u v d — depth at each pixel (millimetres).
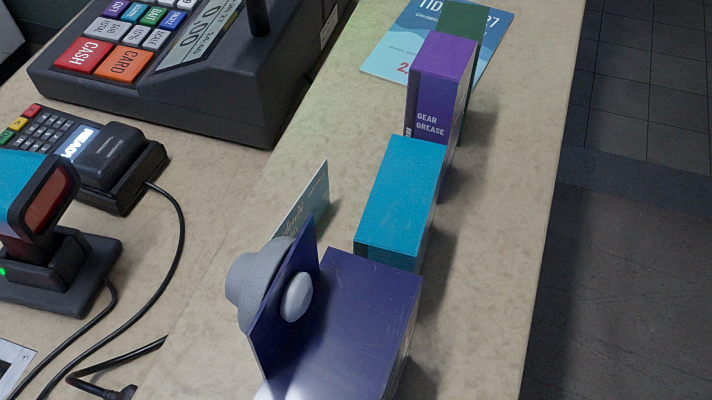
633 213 1746
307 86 755
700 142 1912
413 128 384
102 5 780
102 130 626
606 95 2053
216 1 726
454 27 401
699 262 1640
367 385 249
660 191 1791
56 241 544
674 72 2125
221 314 384
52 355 528
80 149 632
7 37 2027
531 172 457
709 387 1424
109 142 613
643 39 2243
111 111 715
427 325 378
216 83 610
